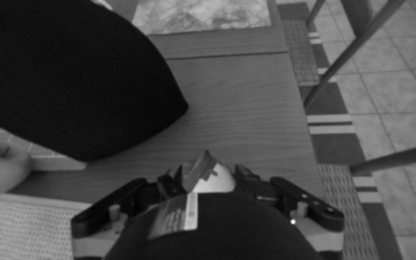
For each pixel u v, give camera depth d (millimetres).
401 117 1040
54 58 133
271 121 278
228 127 281
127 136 247
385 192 881
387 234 803
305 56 707
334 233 80
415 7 1427
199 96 311
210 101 305
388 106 1078
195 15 409
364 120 1053
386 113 1059
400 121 1030
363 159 954
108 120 206
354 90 1148
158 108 240
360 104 1101
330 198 482
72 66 143
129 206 107
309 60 696
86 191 257
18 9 110
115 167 269
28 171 257
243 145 266
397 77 1159
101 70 157
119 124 220
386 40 1303
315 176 237
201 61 347
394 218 831
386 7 415
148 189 127
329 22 1442
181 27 395
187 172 256
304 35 758
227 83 318
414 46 1256
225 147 267
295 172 242
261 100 296
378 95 1116
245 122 282
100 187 258
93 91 168
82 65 146
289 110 283
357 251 427
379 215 838
